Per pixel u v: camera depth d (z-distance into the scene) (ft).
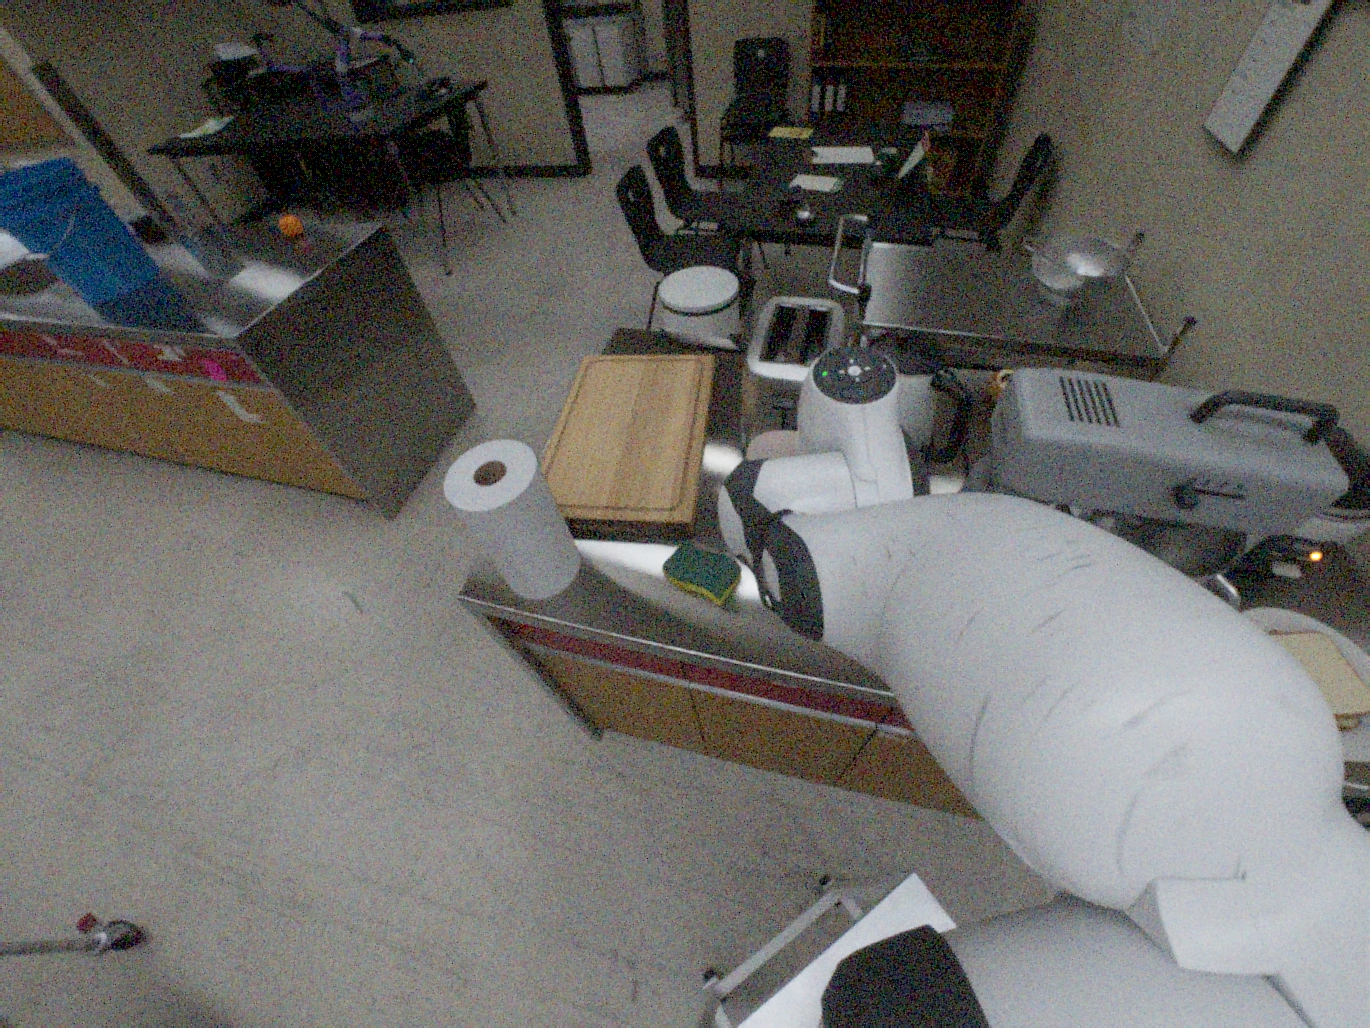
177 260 5.976
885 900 2.009
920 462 1.457
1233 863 0.357
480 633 5.876
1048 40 8.423
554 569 2.559
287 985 3.957
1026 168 7.845
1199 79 4.217
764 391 2.746
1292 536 2.170
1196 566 2.093
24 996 3.956
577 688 3.841
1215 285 3.764
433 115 9.765
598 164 15.116
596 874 4.361
